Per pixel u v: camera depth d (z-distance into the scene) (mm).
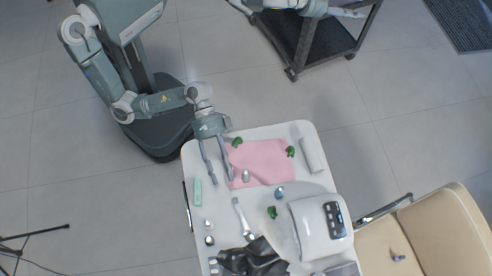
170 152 1782
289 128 1201
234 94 2160
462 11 2745
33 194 1785
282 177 1111
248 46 2356
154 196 1828
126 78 1498
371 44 2430
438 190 1082
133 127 1737
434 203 1103
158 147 1690
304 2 819
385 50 2411
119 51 1341
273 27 2193
